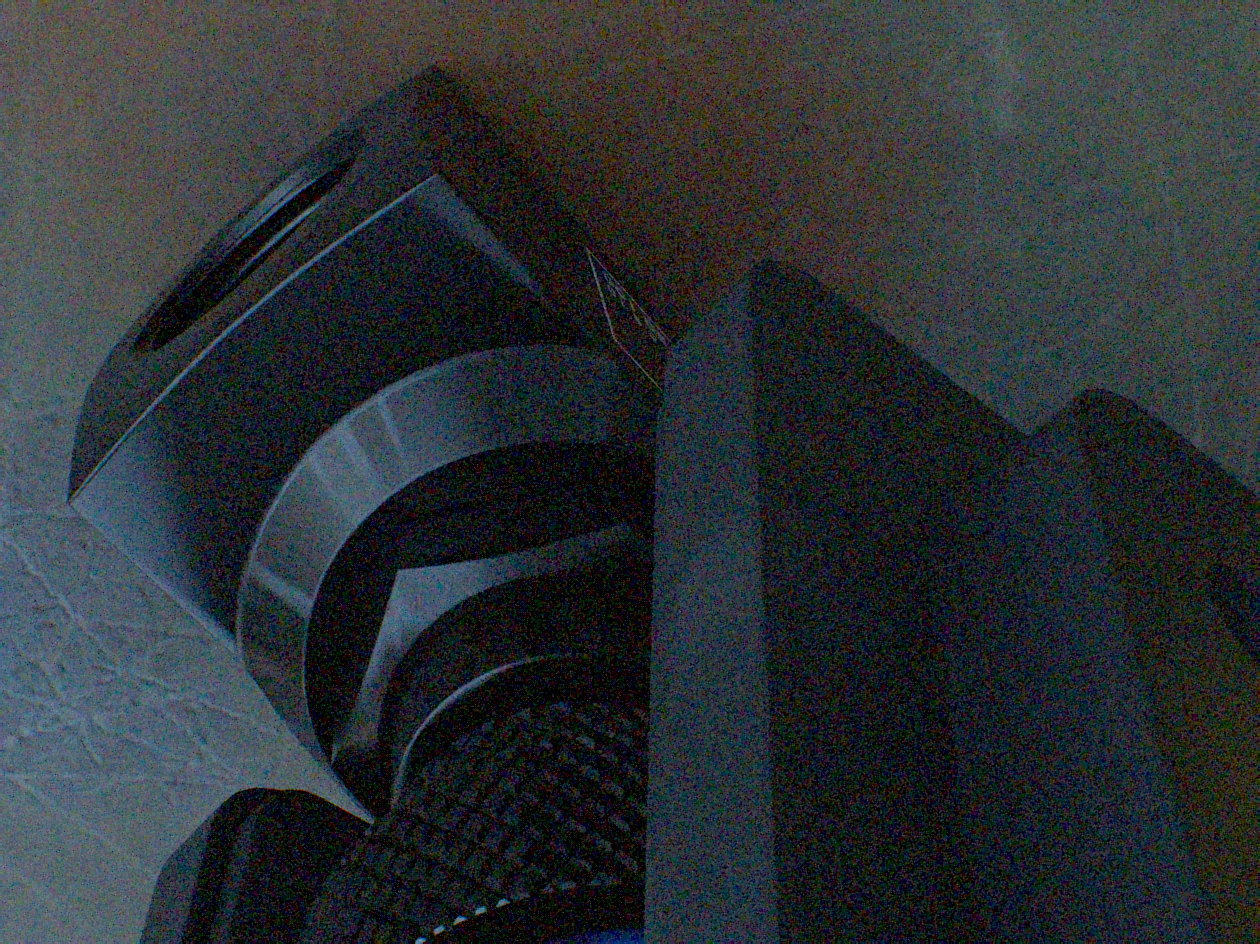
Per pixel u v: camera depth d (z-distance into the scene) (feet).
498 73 0.391
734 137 0.401
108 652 0.429
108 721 0.435
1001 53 0.401
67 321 0.401
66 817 0.442
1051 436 0.218
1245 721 0.192
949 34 0.398
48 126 0.386
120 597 0.424
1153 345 0.428
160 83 0.385
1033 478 0.215
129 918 0.454
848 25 0.395
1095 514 0.202
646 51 0.393
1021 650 0.199
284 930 0.287
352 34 0.386
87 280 0.398
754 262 0.411
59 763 0.437
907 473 0.235
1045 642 0.197
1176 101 0.408
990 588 0.210
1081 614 0.195
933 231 0.413
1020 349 0.425
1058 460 0.213
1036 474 0.215
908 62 0.399
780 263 0.251
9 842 0.443
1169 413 0.434
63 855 0.446
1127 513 0.207
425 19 0.386
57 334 0.401
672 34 0.392
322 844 0.303
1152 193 0.415
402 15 0.385
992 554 0.213
